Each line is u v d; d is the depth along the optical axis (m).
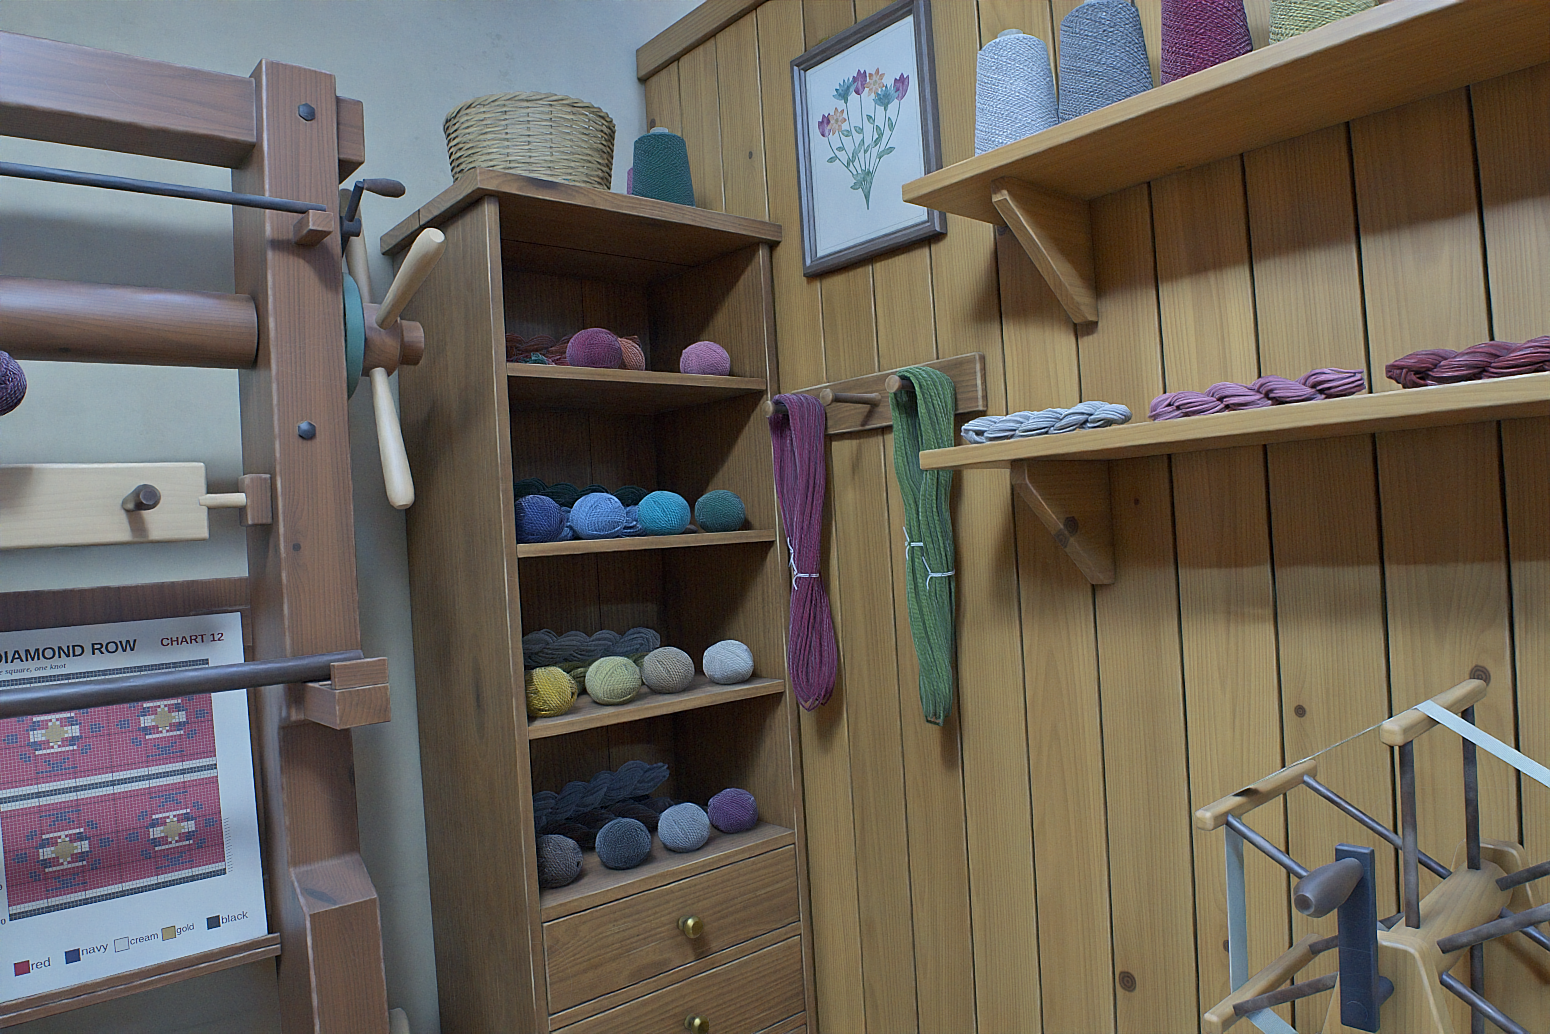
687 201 1.665
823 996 1.686
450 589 1.499
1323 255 1.055
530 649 1.620
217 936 1.240
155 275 1.412
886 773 1.560
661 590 1.925
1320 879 0.589
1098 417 1.079
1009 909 1.394
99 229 1.368
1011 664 1.379
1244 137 1.062
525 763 1.369
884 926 1.575
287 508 1.198
